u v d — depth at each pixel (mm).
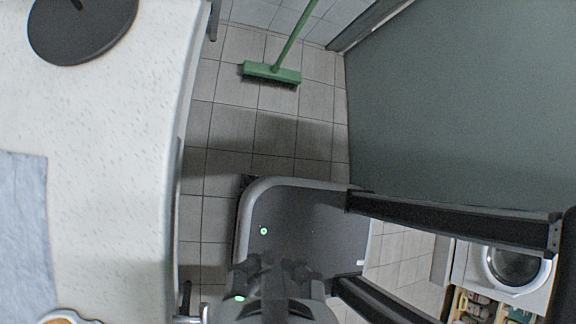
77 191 101
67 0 95
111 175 110
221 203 931
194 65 694
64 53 95
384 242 1244
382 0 747
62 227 95
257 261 219
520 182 419
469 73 557
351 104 1161
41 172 91
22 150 87
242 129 989
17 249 79
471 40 536
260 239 721
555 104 335
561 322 166
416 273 1351
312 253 785
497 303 1255
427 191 710
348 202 846
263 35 1057
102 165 108
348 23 957
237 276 173
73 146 101
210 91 946
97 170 107
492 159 497
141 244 113
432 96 695
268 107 1041
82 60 100
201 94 931
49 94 96
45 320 75
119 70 115
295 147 1078
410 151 793
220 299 884
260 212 729
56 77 98
